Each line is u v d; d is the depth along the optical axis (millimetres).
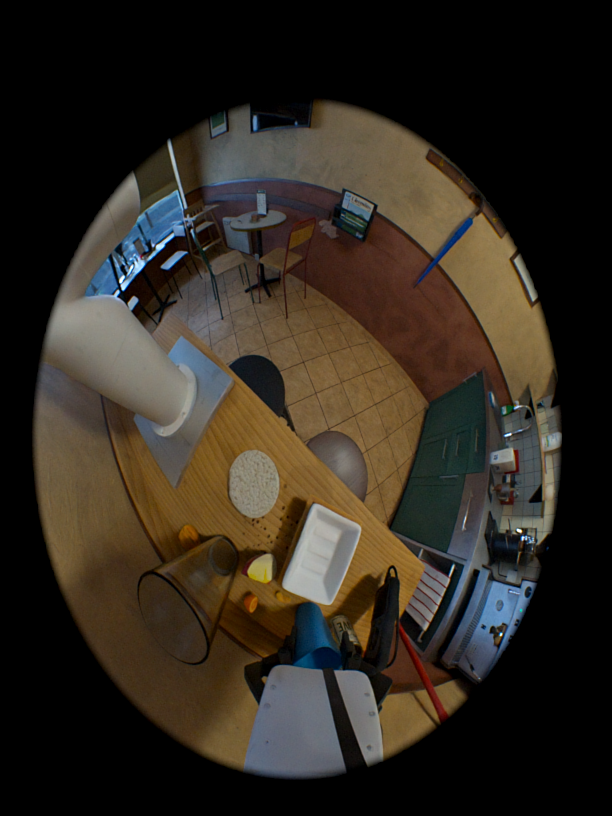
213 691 58
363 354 1499
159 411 171
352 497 244
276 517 228
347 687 53
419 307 872
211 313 1439
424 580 528
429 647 265
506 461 315
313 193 655
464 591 301
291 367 1384
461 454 711
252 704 66
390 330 1259
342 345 1489
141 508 160
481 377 648
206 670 75
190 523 210
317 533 205
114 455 158
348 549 187
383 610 152
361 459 548
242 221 816
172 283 1535
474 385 730
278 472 240
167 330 269
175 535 198
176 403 198
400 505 1226
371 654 116
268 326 1450
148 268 1018
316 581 191
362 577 220
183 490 218
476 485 495
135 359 102
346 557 183
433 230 373
